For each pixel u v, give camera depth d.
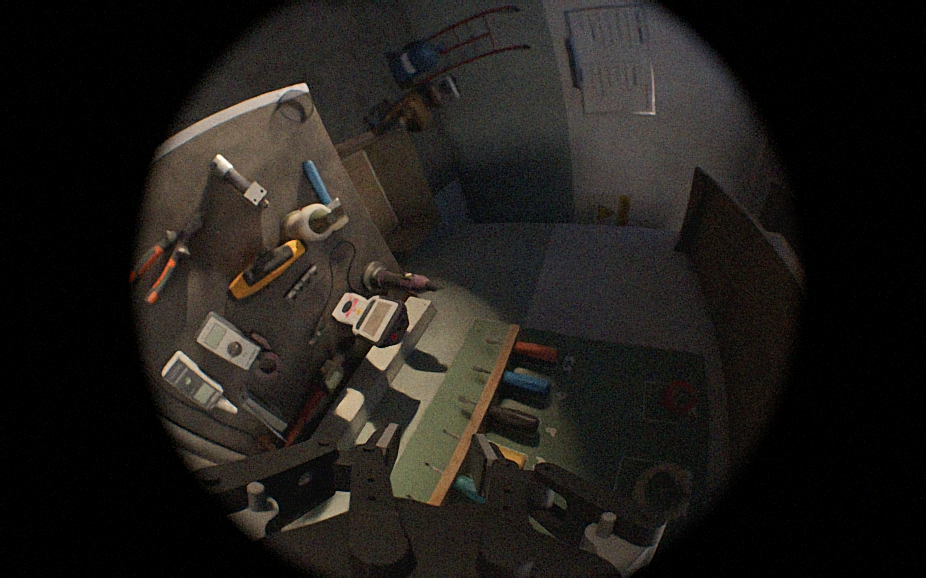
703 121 0.909
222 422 0.233
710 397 0.264
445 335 0.630
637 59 0.881
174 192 0.158
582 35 0.937
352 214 0.515
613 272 0.609
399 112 1.163
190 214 0.193
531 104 1.562
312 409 0.403
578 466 0.285
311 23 0.651
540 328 0.555
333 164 0.439
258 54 0.511
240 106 0.215
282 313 0.380
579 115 1.454
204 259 0.229
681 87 0.845
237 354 0.268
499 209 2.566
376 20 1.014
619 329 0.472
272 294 0.359
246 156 0.262
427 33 1.306
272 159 0.311
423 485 0.325
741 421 0.173
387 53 1.233
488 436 0.379
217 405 0.222
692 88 0.795
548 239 0.830
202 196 0.207
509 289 0.694
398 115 1.157
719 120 0.813
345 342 0.511
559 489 0.056
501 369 0.426
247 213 0.293
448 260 0.919
